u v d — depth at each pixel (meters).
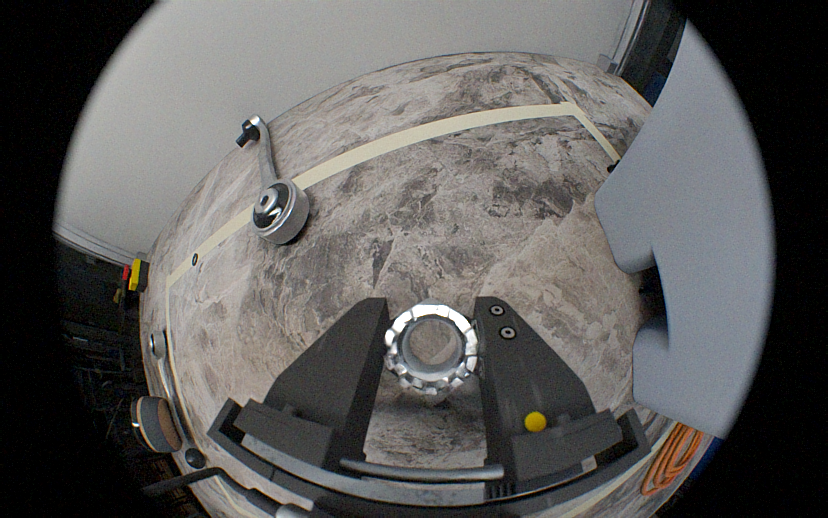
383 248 0.138
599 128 0.147
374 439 0.102
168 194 0.196
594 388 0.088
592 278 0.111
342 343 0.077
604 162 0.134
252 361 0.127
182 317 0.155
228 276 0.155
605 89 0.172
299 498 0.080
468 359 0.083
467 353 0.092
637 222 0.079
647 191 0.064
